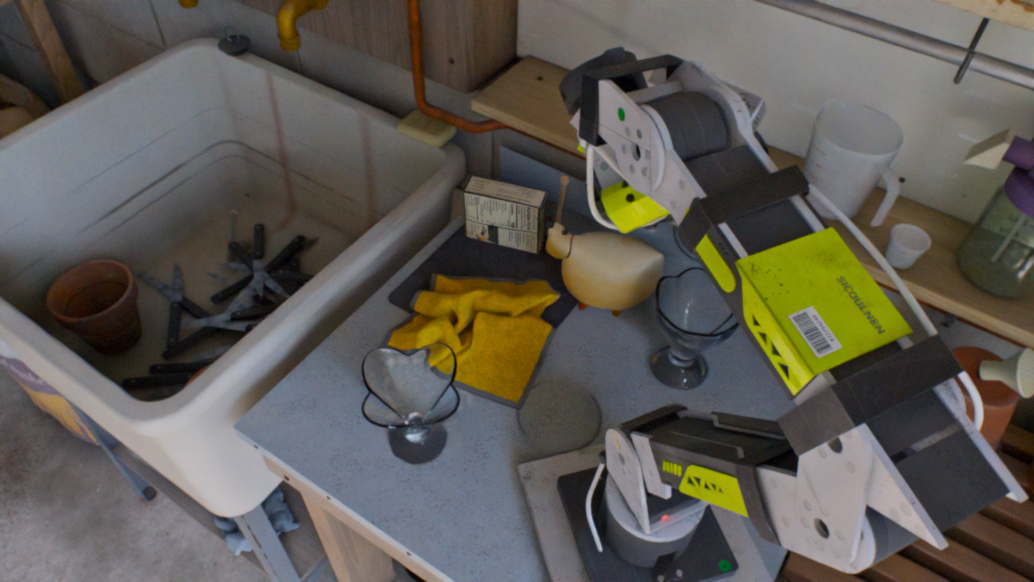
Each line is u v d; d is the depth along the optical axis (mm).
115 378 1176
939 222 884
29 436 1703
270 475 1044
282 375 943
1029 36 733
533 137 1045
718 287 431
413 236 1070
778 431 508
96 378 801
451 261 1015
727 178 441
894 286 830
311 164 1306
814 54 870
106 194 1238
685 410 650
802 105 919
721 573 709
